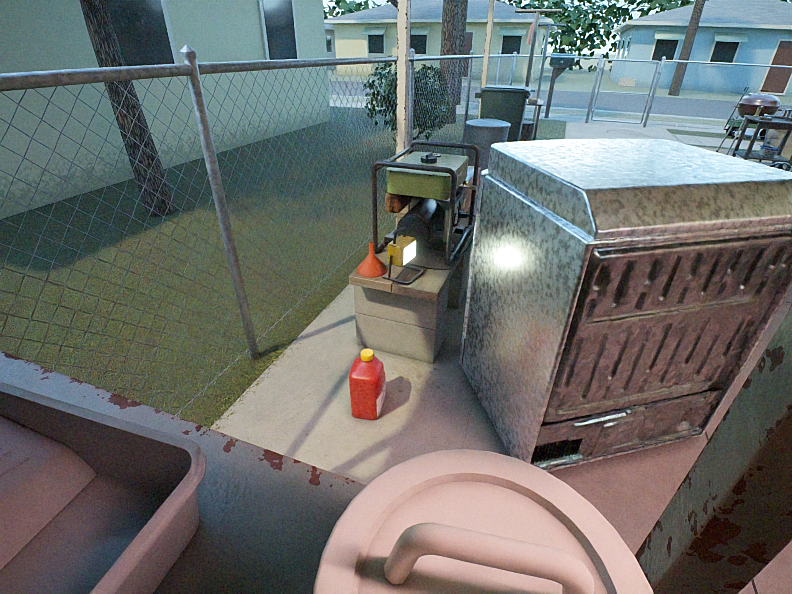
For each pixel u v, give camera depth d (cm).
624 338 111.1
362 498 16.0
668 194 93.8
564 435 128.6
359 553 14.2
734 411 17.0
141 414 35.5
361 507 15.6
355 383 149.2
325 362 187.6
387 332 187.8
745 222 96.9
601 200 90.0
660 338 114.9
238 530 27.0
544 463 134.4
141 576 21.8
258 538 26.6
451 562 14.2
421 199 195.2
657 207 92.4
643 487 134.8
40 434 29.7
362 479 136.8
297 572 24.9
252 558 25.5
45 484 27.4
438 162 179.9
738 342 127.5
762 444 14.7
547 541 14.9
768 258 106.9
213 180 144.6
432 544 11.9
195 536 26.6
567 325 100.9
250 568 25.0
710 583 19.1
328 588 13.2
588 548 14.5
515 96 433.3
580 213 92.3
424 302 172.2
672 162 115.7
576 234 92.8
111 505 28.0
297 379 177.7
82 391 37.7
